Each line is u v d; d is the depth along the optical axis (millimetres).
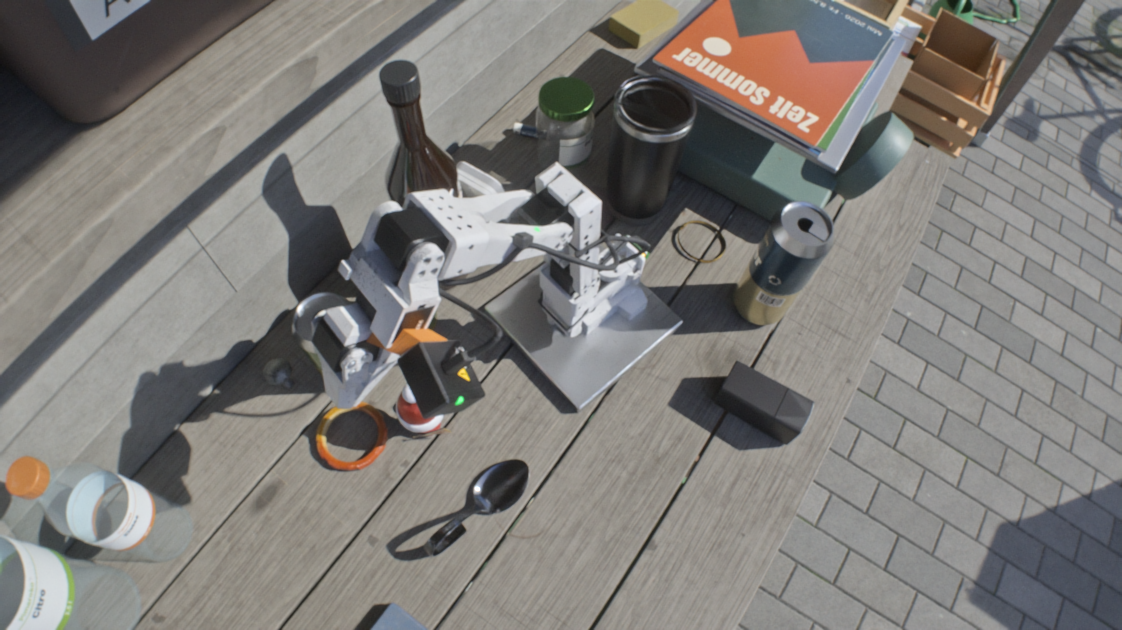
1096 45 2531
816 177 776
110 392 546
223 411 663
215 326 632
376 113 678
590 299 615
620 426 672
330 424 662
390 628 549
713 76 698
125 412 575
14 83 241
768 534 619
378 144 711
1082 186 2048
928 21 1839
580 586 591
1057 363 1682
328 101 605
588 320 691
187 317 591
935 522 1454
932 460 1534
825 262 785
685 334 728
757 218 815
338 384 425
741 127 814
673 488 641
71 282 206
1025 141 2143
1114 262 1881
